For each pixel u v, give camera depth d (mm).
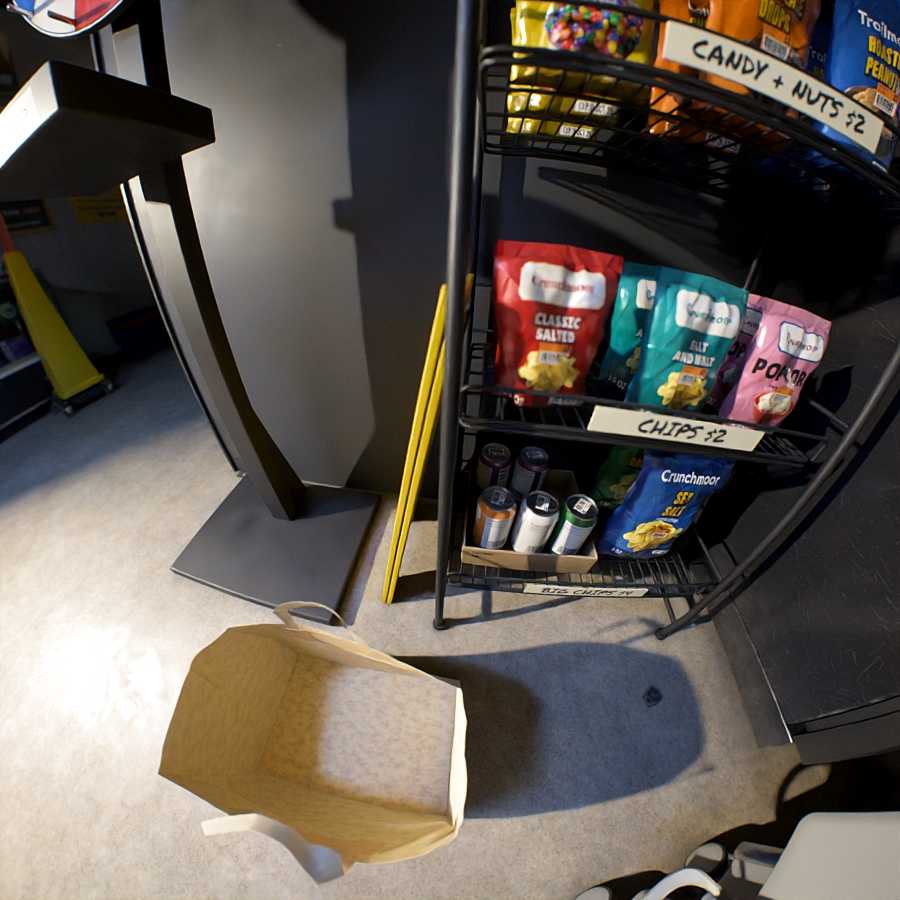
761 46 77
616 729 366
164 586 533
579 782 308
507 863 227
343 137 326
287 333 555
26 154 93
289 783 294
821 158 117
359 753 348
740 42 73
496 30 214
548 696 424
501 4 190
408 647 499
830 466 217
